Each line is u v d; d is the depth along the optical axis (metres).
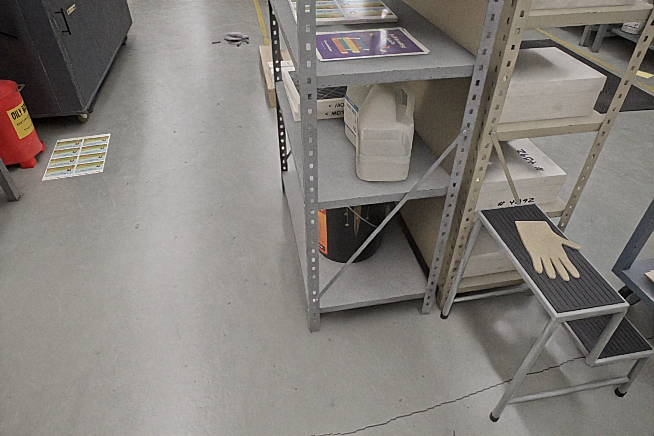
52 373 1.468
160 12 4.929
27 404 1.385
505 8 1.040
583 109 1.271
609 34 3.782
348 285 1.606
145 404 1.383
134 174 2.394
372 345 1.548
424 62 1.069
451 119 1.386
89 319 1.640
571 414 1.354
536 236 1.230
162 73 3.523
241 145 2.633
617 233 2.005
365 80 1.031
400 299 1.578
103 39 3.246
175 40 4.165
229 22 4.618
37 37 2.400
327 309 1.538
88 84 2.821
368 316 1.646
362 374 1.461
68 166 2.457
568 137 2.694
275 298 1.715
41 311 1.670
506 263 1.656
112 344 1.555
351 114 1.422
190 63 3.694
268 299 1.711
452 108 1.370
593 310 1.039
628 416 1.348
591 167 1.351
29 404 1.385
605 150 2.573
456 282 1.514
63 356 1.518
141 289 1.754
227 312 1.663
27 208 2.164
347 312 1.661
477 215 1.339
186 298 1.717
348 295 1.569
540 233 1.240
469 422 1.336
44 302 1.704
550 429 1.318
